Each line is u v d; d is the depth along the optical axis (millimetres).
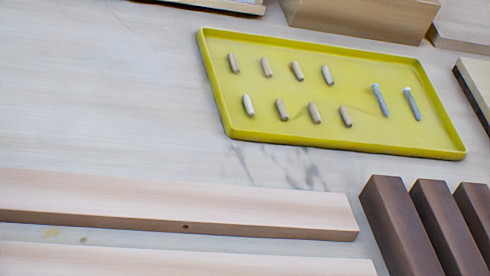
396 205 988
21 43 1023
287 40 1175
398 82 1216
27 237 840
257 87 1106
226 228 917
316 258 920
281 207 954
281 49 1177
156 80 1057
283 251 937
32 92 975
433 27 1324
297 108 1104
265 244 936
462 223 1004
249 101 1067
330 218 967
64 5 1096
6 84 970
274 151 1040
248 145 1032
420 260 940
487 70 1274
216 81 1066
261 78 1121
